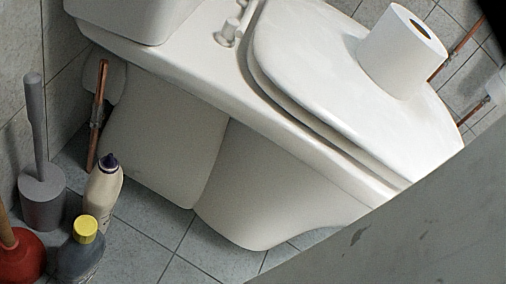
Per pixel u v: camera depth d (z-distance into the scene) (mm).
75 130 819
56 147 775
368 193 339
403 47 270
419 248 62
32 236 667
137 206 757
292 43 349
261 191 526
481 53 449
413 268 61
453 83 595
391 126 307
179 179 692
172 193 736
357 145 320
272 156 429
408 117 318
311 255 124
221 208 661
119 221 742
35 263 649
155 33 369
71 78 631
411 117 319
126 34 387
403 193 78
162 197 767
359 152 320
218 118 549
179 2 337
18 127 568
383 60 307
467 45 476
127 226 738
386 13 278
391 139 301
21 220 738
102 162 495
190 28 414
